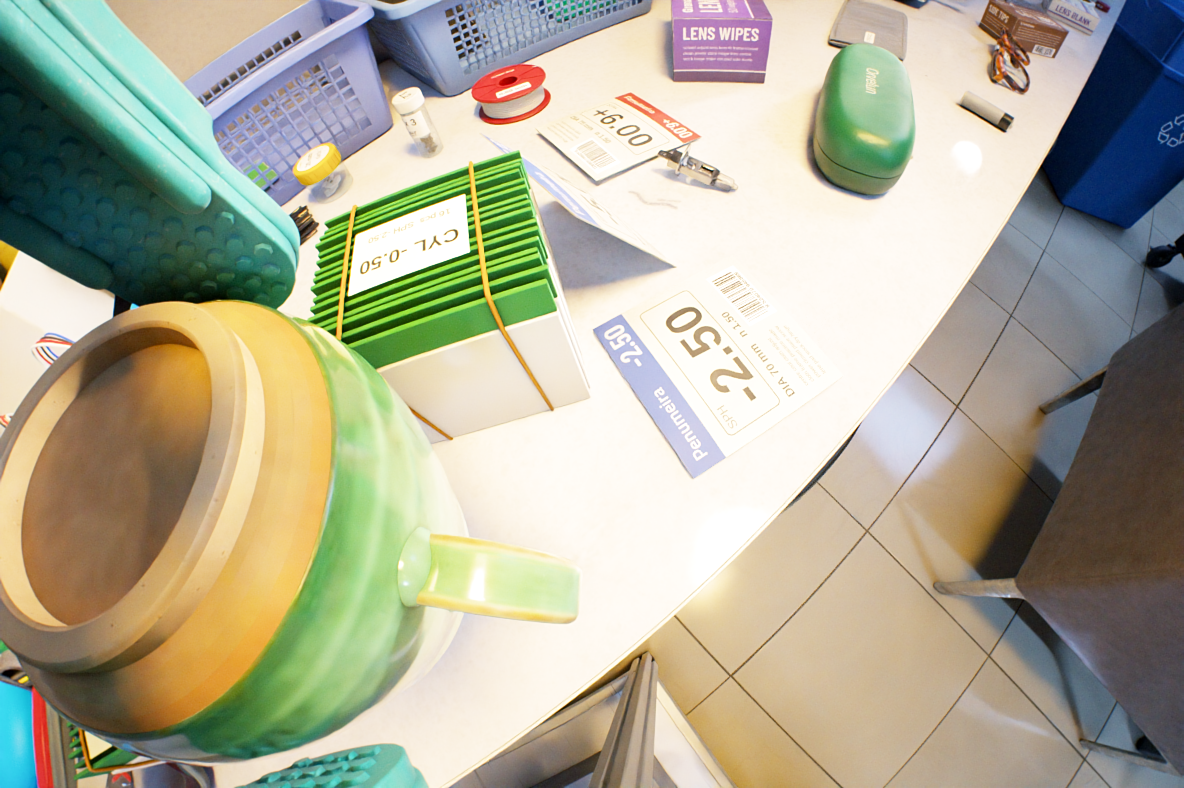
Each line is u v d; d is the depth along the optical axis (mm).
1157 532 318
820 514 927
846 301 203
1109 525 410
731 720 755
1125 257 1139
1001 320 1085
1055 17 405
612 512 171
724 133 270
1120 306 1052
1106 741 544
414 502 54
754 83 300
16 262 140
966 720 665
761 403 180
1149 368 516
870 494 931
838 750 692
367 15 231
